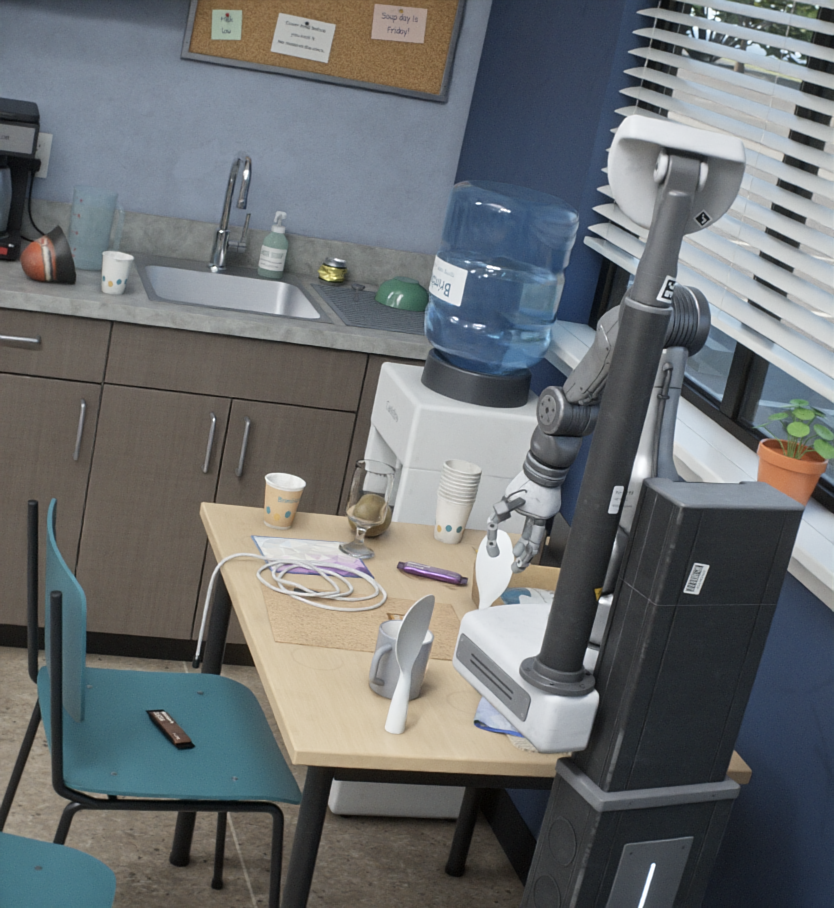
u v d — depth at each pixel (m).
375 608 2.698
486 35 4.220
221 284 4.104
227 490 3.836
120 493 3.770
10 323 3.567
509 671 1.931
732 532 1.837
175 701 2.863
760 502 1.855
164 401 3.722
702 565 1.834
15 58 3.942
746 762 2.595
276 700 2.314
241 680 4.031
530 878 2.002
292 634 2.532
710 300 2.936
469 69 4.252
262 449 3.824
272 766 2.726
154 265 4.041
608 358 2.034
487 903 3.284
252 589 2.674
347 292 4.165
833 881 2.314
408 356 3.820
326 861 3.315
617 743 1.879
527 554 2.213
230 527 2.920
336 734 2.249
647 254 1.736
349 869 3.304
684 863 1.981
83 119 4.040
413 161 4.301
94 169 4.091
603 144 3.465
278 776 2.695
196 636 3.944
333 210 4.291
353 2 4.094
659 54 3.291
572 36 3.641
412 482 3.252
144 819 3.320
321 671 2.432
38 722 2.870
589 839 1.897
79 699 2.446
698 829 1.973
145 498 3.790
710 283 3.022
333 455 3.875
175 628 3.923
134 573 3.847
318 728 2.256
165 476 3.784
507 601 2.747
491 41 4.176
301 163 4.225
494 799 3.602
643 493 1.852
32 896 2.211
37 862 2.285
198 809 2.584
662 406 1.954
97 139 4.066
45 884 2.242
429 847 3.452
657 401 1.959
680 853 1.971
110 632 3.882
